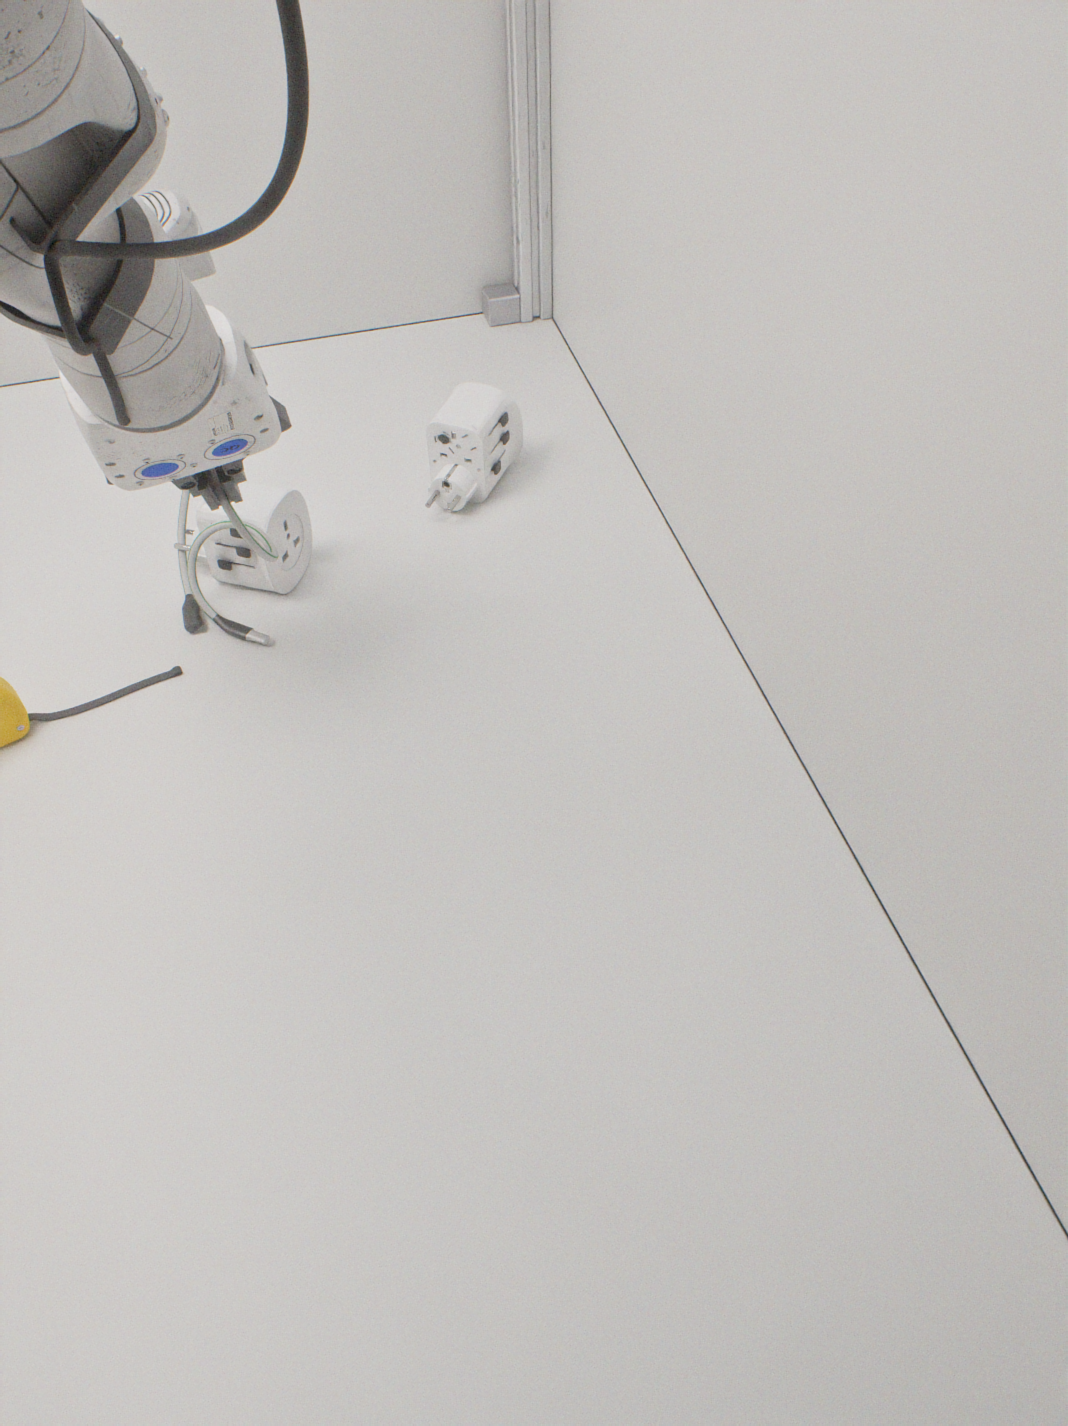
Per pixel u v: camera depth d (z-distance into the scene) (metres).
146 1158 0.634
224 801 0.793
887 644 0.657
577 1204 0.613
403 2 1.002
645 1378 0.559
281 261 1.120
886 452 0.616
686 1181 0.620
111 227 0.535
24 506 1.009
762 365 0.741
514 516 0.986
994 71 0.476
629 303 0.960
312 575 0.943
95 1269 0.597
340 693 0.857
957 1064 0.659
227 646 0.891
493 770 0.806
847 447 0.656
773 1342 0.568
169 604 0.924
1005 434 0.516
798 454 0.717
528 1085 0.657
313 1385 0.560
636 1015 0.683
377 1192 0.619
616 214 0.947
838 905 0.729
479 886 0.744
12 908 0.741
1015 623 0.537
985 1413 0.547
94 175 0.449
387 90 1.045
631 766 0.806
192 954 0.716
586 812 0.781
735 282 0.755
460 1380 0.560
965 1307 0.577
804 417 0.699
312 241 1.115
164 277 0.551
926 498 0.588
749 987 0.694
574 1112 0.646
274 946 0.719
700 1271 0.590
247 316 1.147
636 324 0.953
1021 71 0.461
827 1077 0.656
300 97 0.310
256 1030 0.682
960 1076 0.655
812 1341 0.568
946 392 0.553
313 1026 0.683
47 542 0.977
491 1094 0.654
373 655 0.882
